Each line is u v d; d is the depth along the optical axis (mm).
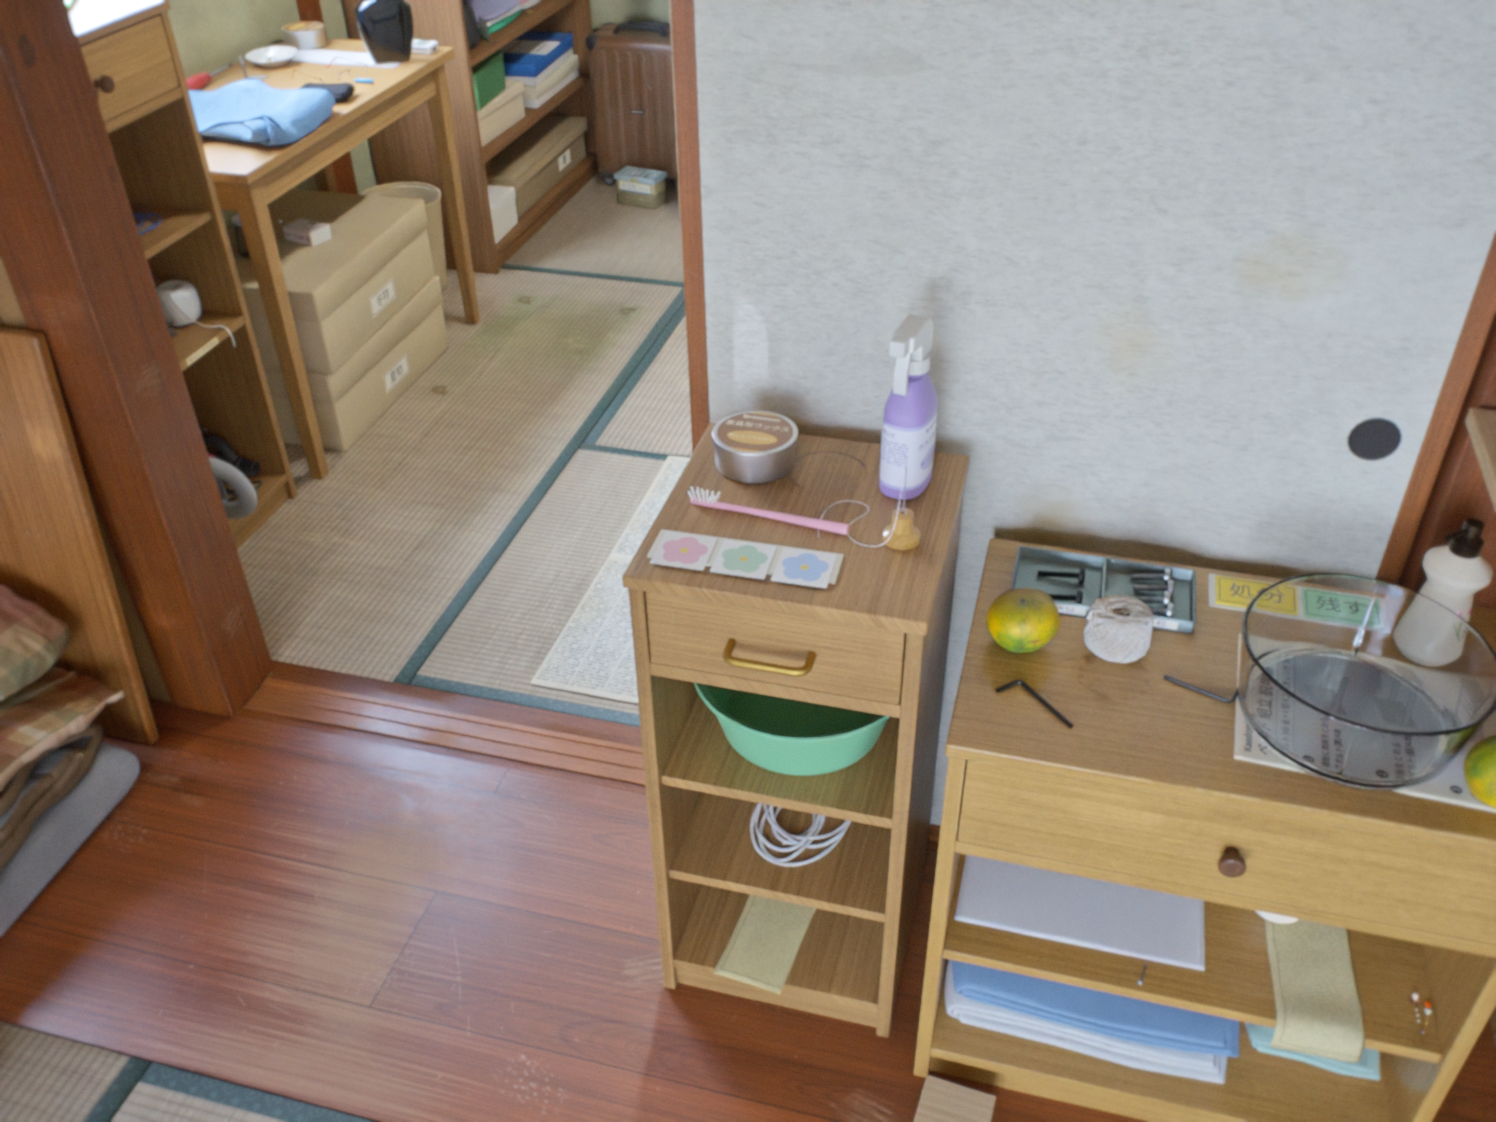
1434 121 1276
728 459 1526
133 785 2167
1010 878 1660
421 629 2490
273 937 1915
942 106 1392
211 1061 1752
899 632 1346
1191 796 1302
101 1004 1826
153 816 2110
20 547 2076
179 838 2072
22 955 1894
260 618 2523
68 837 2004
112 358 1876
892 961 1668
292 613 2534
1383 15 1234
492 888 1983
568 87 4176
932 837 2050
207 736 2259
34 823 1988
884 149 1436
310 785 2162
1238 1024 1632
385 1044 1770
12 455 1980
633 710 2300
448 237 3779
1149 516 1619
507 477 2922
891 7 1347
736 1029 1782
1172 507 1603
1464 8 1214
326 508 2829
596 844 2051
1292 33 1263
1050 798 1365
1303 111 1302
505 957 1882
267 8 3155
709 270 1580
